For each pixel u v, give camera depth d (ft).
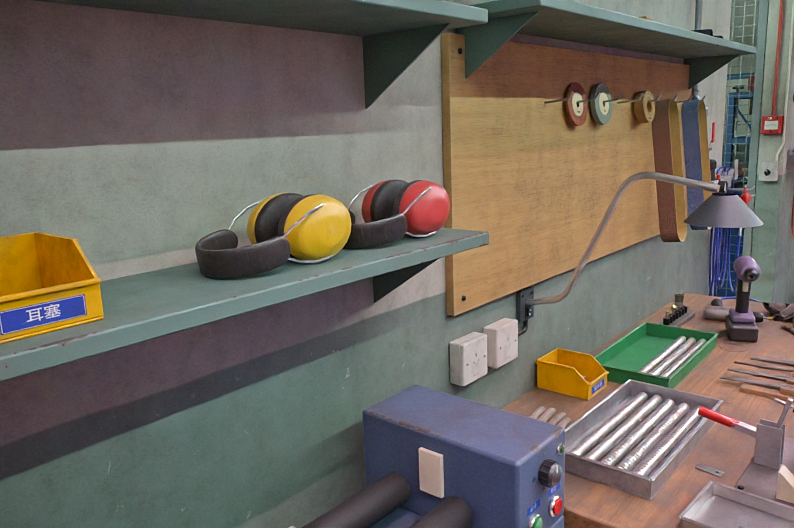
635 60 5.881
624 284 6.393
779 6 10.788
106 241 2.492
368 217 3.215
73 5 2.317
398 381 3.907
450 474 3.050
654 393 4.798
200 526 2.947
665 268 7.232
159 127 2.606
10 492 2.324
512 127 4.449
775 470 3.779
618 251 6.199
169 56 2.607
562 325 5.470
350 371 3.584
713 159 7.367
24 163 2.250
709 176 7.025
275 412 3.211
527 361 5.079
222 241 2.665
